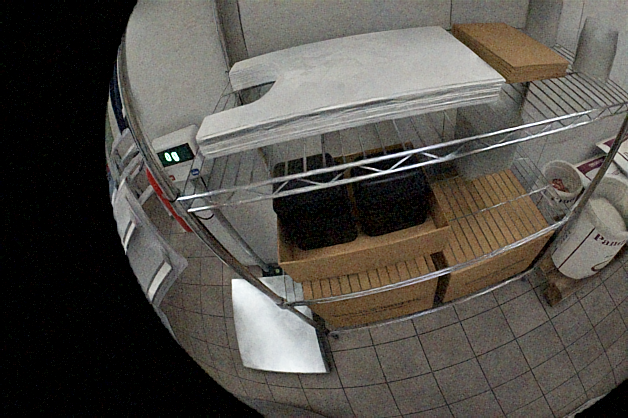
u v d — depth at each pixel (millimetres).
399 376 812
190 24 455
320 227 623
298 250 666
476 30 606
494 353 884
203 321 791
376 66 431
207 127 312
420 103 391
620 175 1287
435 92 389
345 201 606
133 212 552
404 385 775
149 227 676
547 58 498
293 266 539
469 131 782
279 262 525
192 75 542
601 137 1466
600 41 448
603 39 442
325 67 434
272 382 659
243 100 634
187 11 427
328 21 620
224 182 798
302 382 714
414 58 455
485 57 532
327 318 747
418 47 494
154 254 697
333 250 677
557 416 454
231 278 1071
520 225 872
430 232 609
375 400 700
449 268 656
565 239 980
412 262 748
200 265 1073
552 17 595
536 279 1159
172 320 634
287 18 575
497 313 1041
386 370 833
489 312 1049
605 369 627
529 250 866
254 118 325
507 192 985
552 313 1001
